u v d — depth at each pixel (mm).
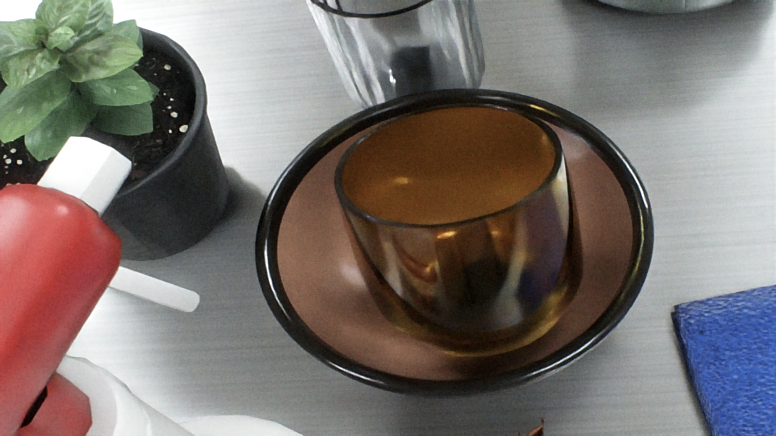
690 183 534
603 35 580
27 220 242
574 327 463
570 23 587
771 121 542
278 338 529
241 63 607
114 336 543
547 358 439
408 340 485
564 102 565
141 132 474
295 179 496
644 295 511
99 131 505
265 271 475
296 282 485
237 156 580
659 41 573
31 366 243
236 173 575
